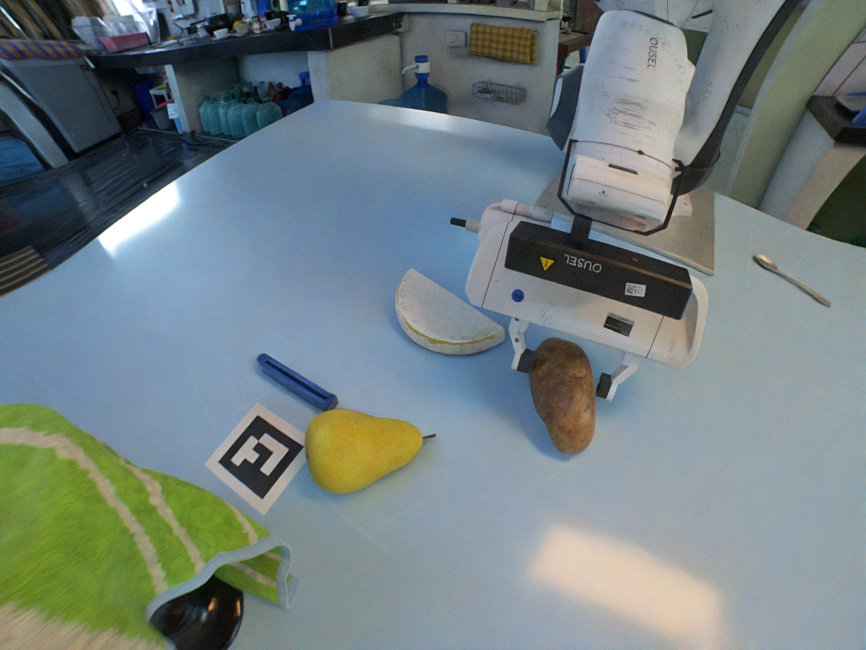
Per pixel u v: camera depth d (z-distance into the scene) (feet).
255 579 0.779
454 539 0.959
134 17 10.487
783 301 1.490
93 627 0.354
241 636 0.756
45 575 0.333
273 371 1.259
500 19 5.665
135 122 11.270
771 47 9.499
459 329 1.344
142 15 10.190
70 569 0.350
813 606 0.750
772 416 1.111
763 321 1.413
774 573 0.794
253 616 0.794
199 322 1.505
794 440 1.039
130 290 1.668
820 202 3.488
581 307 1.041
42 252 6.336
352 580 0.883
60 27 9.831
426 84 7.271
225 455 1.116
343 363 1.357
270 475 1.079
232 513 0.641
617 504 0.990
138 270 1.774
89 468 0.422
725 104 0.917
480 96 6.879
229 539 0.620
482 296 1.130
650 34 0.771
